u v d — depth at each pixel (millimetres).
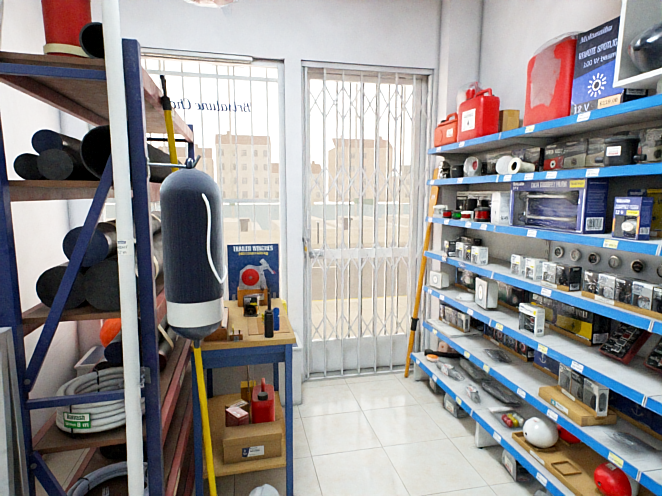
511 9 2989
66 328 2932
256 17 3126
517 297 2731
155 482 1371
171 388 1713
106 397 1312
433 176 3556
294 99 3257
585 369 1892
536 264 2266
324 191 3432
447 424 2938
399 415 3050
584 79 1916
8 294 1211
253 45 3145
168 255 1251
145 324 1301
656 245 1564
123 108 1189
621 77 1669
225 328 2087
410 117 3525
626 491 1820
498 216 2572
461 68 3351
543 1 2687
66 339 2929
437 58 3463
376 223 3564
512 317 2623
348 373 3740
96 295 1316
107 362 1762
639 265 2003
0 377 1109
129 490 1283
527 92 2307
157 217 2300
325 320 3575
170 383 1760
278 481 2361
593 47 1869
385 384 3539
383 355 3862
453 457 2577
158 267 1647
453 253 3143
